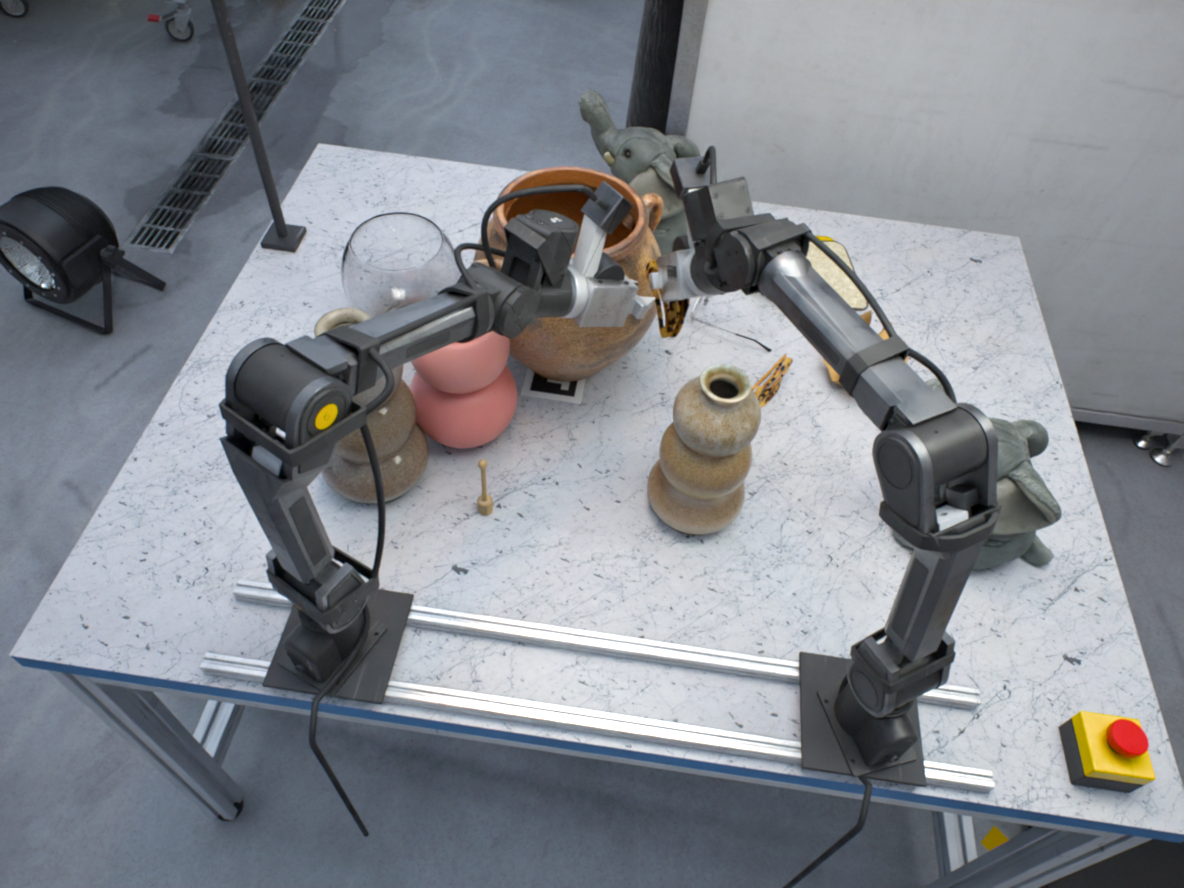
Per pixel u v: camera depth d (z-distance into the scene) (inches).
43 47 126.39
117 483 44.67
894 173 67.56
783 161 67.94
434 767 65.32
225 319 52.69
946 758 38.46
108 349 89.84
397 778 64.63
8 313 92.13
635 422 49.68
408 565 42.78
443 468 46.69
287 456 26.49
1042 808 37.35
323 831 61.97
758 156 67.87
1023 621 43.13
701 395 38.90
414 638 40.36
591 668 40.01
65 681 41.64
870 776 36.70
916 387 28.63
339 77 126.68
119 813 61.81
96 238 85.53
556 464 47.38
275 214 55.69
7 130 112.87
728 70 62.69
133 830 61.17
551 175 46.95
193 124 116.59
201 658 39.05
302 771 64.49
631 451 48.31
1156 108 61.00
